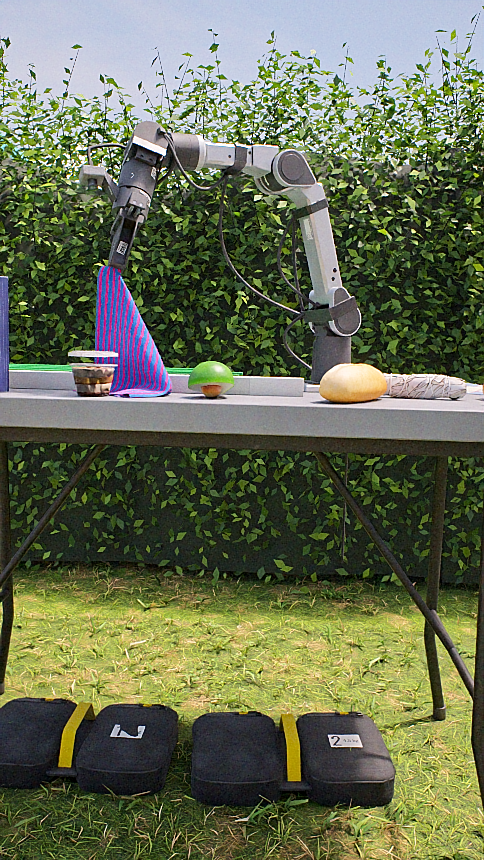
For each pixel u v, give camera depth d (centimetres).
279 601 236.7
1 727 144.7
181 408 106.4
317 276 137.6
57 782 138.1
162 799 133.9
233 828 126.2
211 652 198.9
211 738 143.1
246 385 123.0
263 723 149.9
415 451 110.8
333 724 149.0
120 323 116.8
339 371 108.8
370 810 132.0
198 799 133.1
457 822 129.2
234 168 128.2
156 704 154.5
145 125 118.7
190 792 136.2
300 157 128.9
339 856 119.8
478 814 131.5
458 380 122.7
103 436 113.6
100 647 199.8
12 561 142.2
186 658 194.7
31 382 125.3
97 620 219.7
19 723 145.8
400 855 120.3
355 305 136.9
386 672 189.2
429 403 115.0
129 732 143.4
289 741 138.6
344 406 105.1
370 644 206.9
